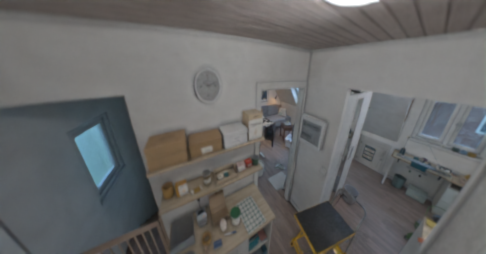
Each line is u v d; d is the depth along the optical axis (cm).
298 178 229.6
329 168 175.4
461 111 206.9
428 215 221.2
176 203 104.5
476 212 63.1
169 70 94.0
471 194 73.5
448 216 83.7
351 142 208.8
